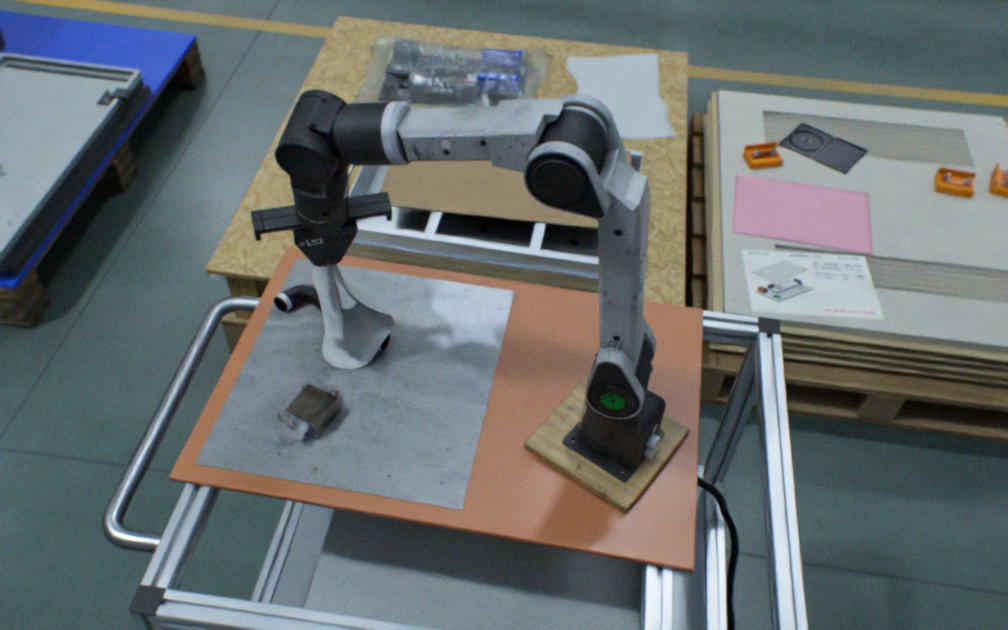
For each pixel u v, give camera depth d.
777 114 2.606
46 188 2.305
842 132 2.593
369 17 3.399
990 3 3.602
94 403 2.151
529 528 1.007
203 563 1.883
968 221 2.308
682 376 1.163
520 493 1.037
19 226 2.206
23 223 2.217
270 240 2.113
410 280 1.264
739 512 2.005
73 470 2.025
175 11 3.373
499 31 3.364
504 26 3.389
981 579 1.918
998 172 2.383
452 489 1.036
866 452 2.127
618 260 0.843
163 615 0.936
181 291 2.408
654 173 2.332
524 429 1.098
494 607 1.136
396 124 0.818
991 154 2.503
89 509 1.960
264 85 3.073
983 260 2.211
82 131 2.504
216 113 2.955
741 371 1.321
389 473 1.048
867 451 2.129
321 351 1.170
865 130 2.602
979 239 2.262
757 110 2.617
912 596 1.886
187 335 2.304
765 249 2.214
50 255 2.483
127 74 2.698
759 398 1.177
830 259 2.196
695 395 1.142
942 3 3.595
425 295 1.245
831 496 2.042
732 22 3.459
